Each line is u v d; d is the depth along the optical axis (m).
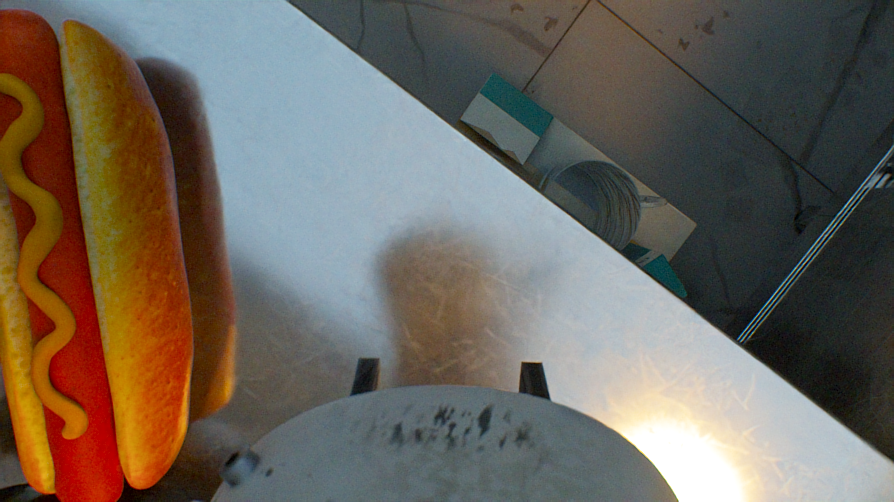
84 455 0.183
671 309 0.233
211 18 0.212
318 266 0.226
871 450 0.244
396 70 1.033
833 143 1.075
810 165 1.079
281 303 0.227
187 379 0.205
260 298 0.227
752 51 1.048
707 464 0.242
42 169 0.172
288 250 0.225
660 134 1.063
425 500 0.069
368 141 0.220
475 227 0.226
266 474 0.080
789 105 1.063
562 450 0.080
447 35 1.028
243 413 0.233
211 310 0.227
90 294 0.184
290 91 0.217
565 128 0.864
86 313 0.183
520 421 0.083
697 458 0.242
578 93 1.048
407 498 0.069
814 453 0.243
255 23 0.213
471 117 0.822
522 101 0.849
